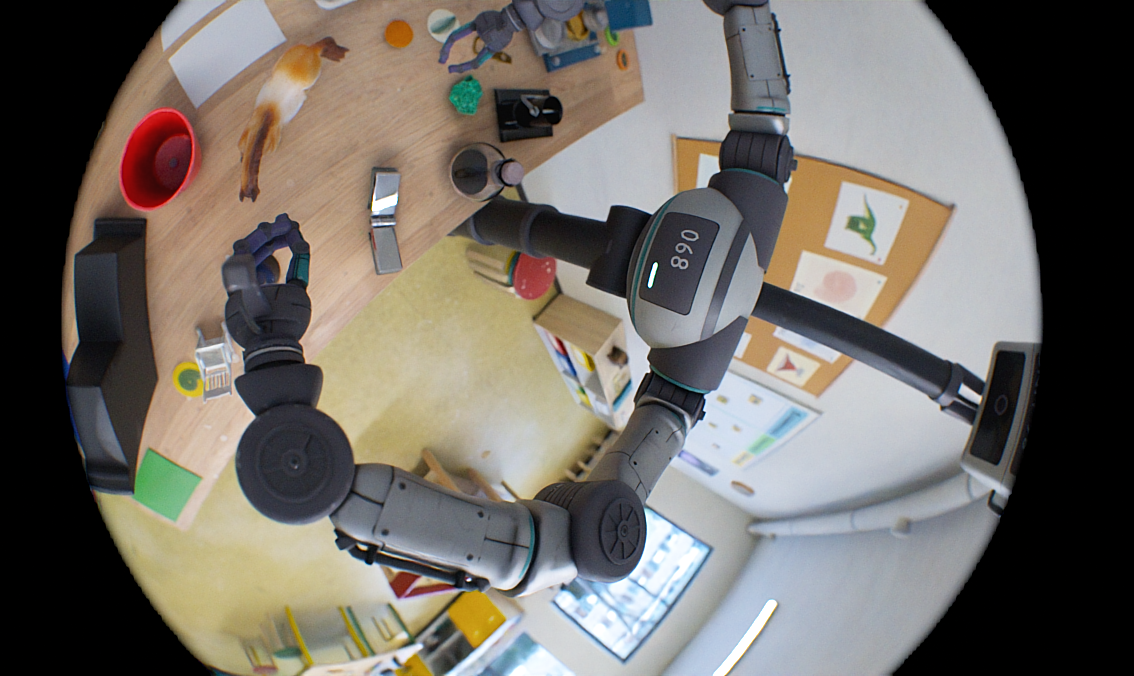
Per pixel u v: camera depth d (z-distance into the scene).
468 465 2.315
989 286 0.283
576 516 0.188
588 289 1.968
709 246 0.281
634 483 0.246
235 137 0.216
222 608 0.743
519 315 2.093
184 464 0.248
